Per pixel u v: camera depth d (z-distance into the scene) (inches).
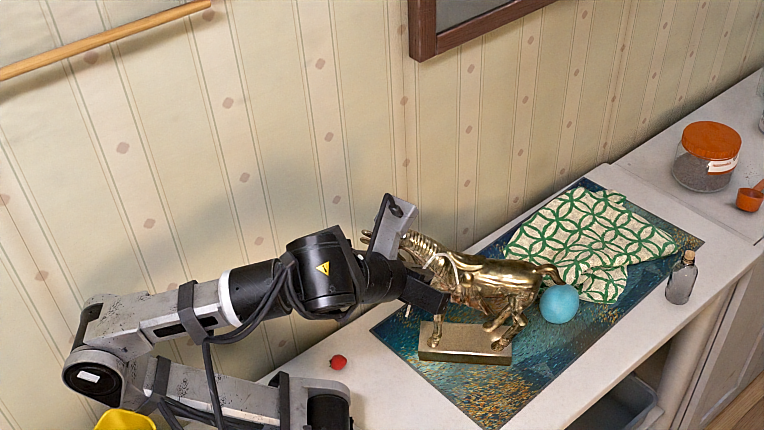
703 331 53.11
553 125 51.06
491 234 51.74
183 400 31.07
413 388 42.17
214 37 30.48
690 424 64.67
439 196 46.63
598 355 43.22
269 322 42.21
